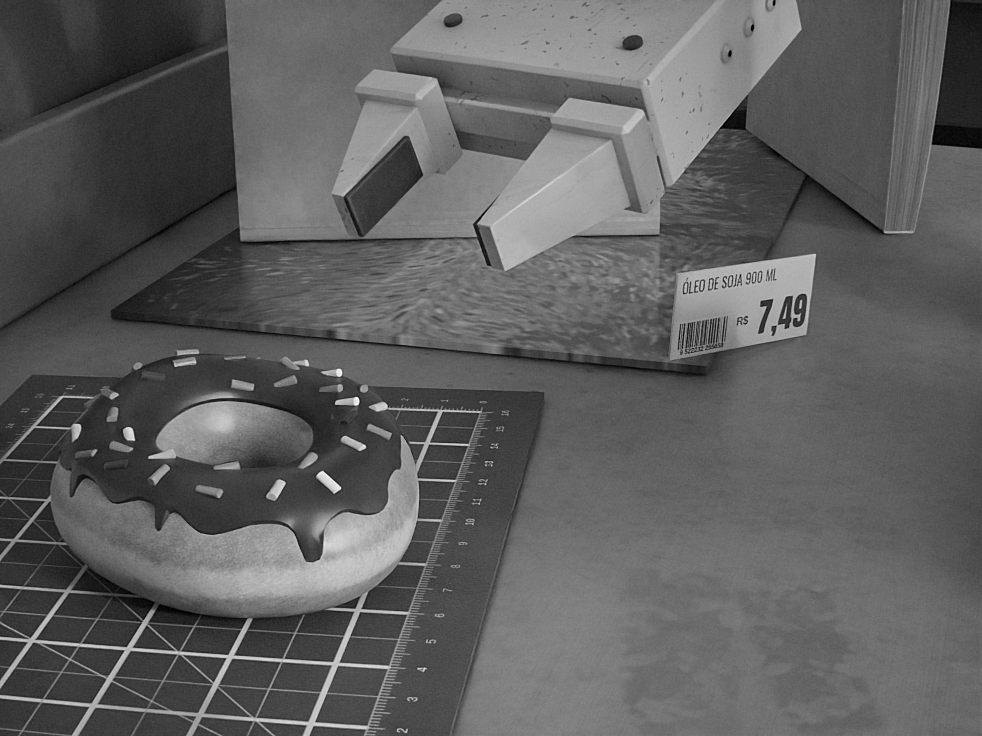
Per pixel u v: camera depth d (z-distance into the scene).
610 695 0.372
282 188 0.681
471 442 0.498
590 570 0.428
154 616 0.402
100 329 0.606
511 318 0.598
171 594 0.389
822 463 0.486
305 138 0.672
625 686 0.375
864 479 0.475
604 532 0.448
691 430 0.511
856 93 0.716
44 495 0.467
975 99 0.962
